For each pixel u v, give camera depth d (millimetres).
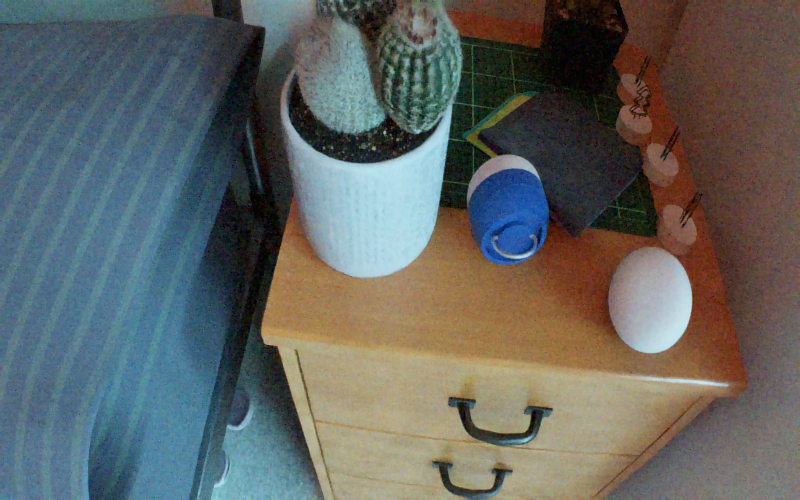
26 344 286
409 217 354
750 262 418
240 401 895
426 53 274
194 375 586
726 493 415
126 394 374
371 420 501
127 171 380
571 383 375
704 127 516
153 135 407
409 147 328
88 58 412
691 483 479
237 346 697
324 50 287
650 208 450
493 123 488
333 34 287
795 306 351
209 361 629
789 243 364
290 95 349
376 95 312
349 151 324
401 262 390
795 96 363
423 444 532
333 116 311
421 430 504
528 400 430
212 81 467
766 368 381
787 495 336
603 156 445
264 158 735
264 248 795
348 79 290
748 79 430
